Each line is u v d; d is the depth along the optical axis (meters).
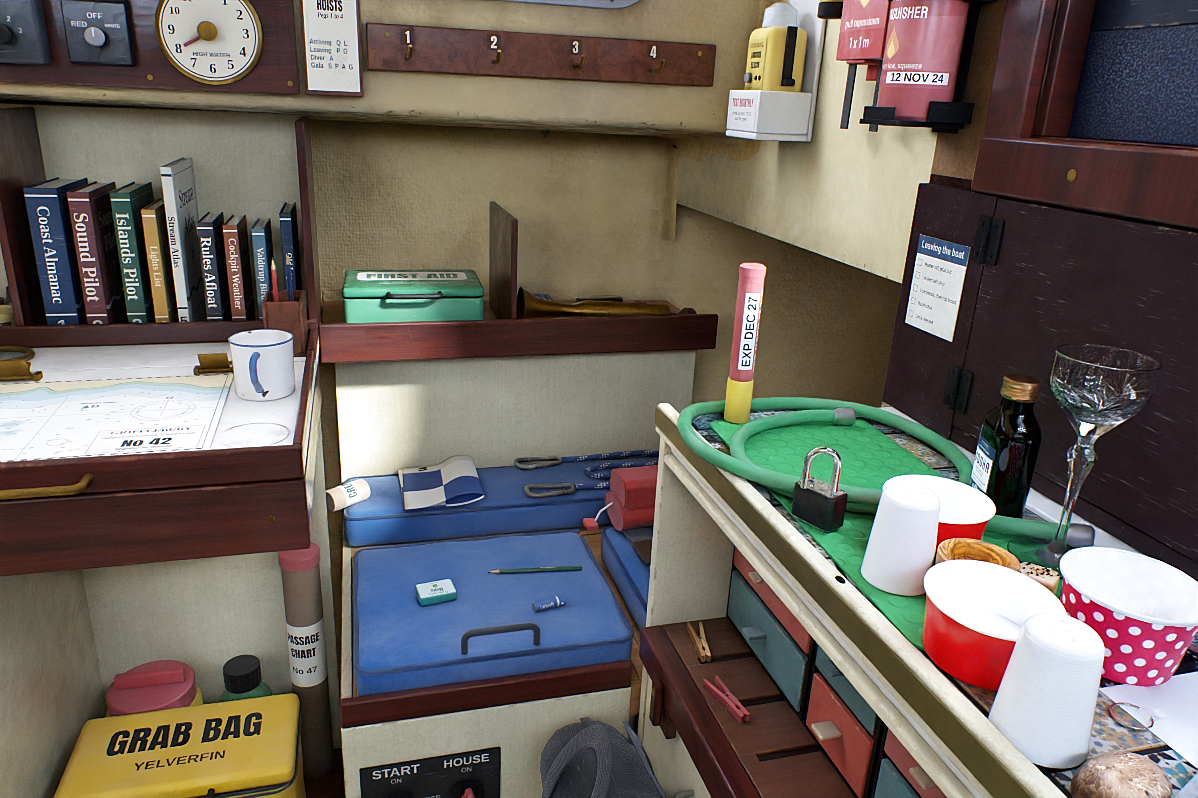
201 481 0.941
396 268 1.805
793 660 0.965
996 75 0.888
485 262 1.840
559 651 1.174
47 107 1.421
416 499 1.557
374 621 1.207
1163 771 0.460
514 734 1.174
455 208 1.803
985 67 0.929
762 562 0.806
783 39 1.238
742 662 1.059
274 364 1.139
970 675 0.571
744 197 1.519
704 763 0.922
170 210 1.337
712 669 1.043
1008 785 0.484
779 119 1.262
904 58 0.931
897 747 0.779
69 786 1.117
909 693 0.570
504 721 1.162
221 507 0.957
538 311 1.606
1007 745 0.499
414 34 1.265
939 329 1.000
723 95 1.436
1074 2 0.820
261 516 0.973
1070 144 0.797
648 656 1.094
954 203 0.966
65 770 1.149
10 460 0.934
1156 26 0.770
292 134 1.532
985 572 0.626
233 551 0.978
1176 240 0.706
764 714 0.971
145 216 1.327
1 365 1.162
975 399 0.947
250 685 1.373
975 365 0.944
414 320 1.528
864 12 1.058
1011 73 0.868
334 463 1.787
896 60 0.938
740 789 0.861
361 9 1.244
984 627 0.611
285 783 1.172
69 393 1.137
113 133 1.459
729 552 1.118
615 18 1.336
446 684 1.132
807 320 1.980
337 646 1.693
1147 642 0.563
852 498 0.786
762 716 0.968
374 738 1.116
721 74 1.418
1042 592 0.599
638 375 1.754
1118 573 0.635
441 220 1.804
